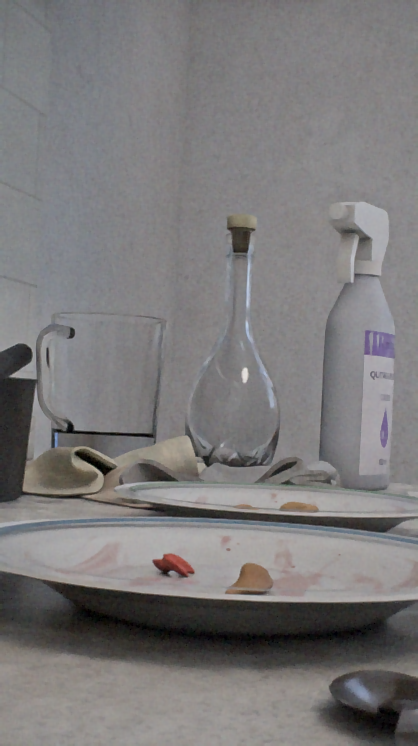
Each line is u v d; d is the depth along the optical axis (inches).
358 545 17.97
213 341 71.39
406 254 68.38
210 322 71.50
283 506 25.41
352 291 40.56
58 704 10.19
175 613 13.10
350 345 39.65
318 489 29.07
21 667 11.51
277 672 11.86
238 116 71.58
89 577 15.79
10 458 29.05
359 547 17.82
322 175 69.97
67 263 54.16
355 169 69.44
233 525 19.40
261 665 12.15
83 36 54.88
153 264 67.34
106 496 31.44
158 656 12.35
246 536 18.66
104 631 13.54
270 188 70.82
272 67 71.12
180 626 13.41
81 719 9.74
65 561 16.30
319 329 69.62
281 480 29.51
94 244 57.59
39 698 10.36
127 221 62.43
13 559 14.51
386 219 41.98
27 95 48.11
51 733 9.29
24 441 29.77
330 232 69.69
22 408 29.36
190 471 34.03
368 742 9.47
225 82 71.91
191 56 72.60
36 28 48.69
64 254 53.74
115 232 60.60
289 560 17.93
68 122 53.51
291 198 70.44
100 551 17.31
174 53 69.72
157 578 16.02
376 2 69.52
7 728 9.36
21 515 26.19
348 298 40.43
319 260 69.80
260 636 13.51
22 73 47.51
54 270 52.63
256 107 71.29
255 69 71.41
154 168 66.76
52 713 9.88
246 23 71.70
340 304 40.46
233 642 13.28
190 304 71.90
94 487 31.94
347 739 9.53
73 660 11.95
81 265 55.95
